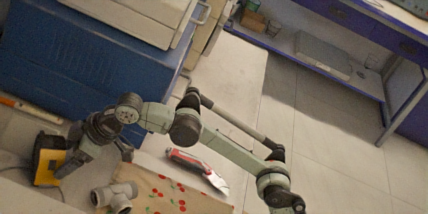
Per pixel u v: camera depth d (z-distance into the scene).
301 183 2.598
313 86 3.373
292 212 1.004
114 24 0.992
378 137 3.243
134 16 0.976
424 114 3.205
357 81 3.318
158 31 0.987
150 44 1.018
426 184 3.078
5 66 1.045
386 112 3.209
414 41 2.737
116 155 1.091
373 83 3.397
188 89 0.908
